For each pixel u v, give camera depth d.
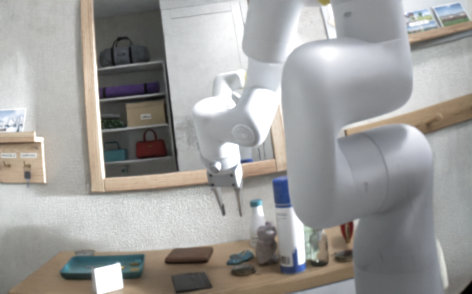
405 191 0.285
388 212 0.296
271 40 0.530
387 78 0.307
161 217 0.942
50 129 1.063
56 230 0.951
